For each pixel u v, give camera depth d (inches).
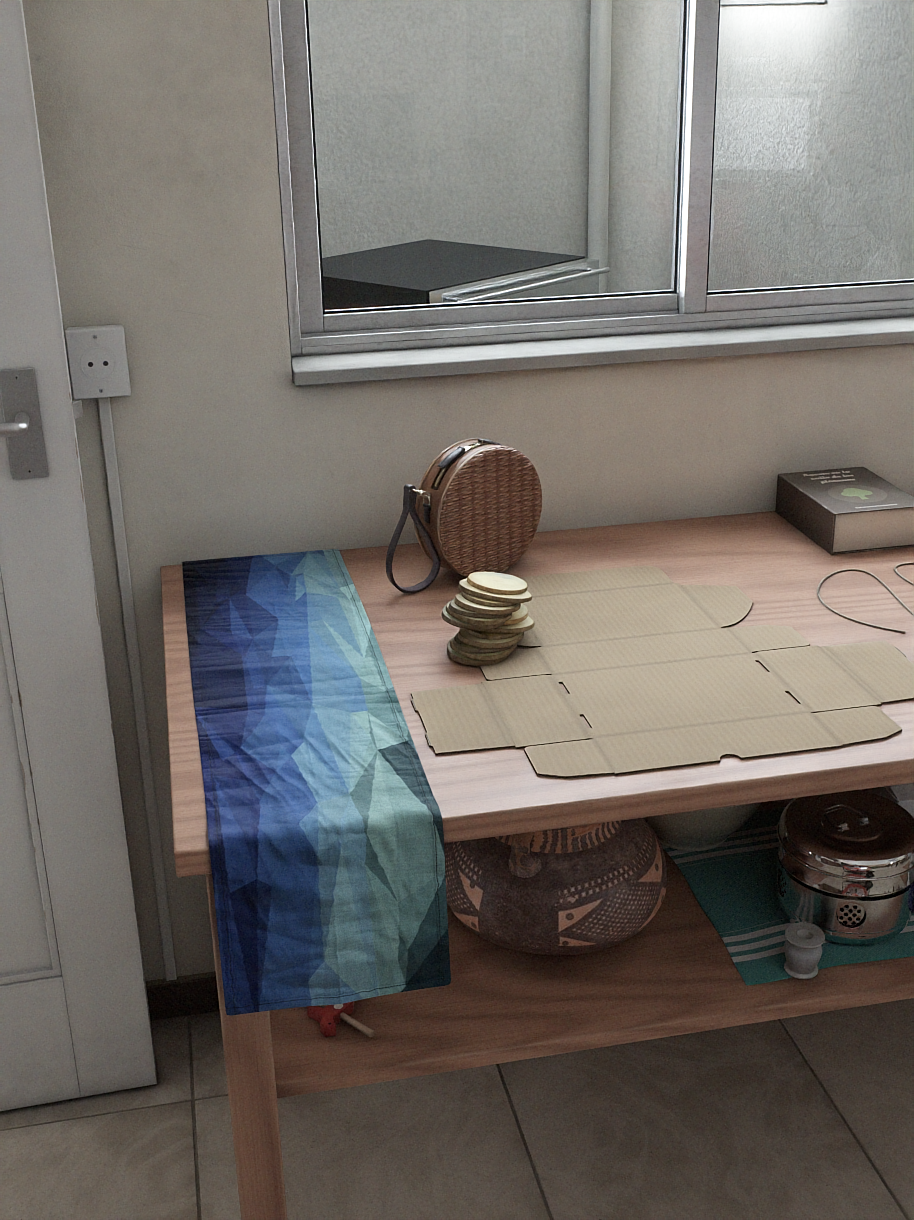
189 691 63.89
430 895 54.22
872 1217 73.98
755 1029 87.73
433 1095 82.98
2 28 62.02
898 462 86.16
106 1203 75.92
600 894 63.31
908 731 58.96
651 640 67.69
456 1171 77.50
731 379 82.00
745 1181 76.41
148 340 74.53
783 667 64.62
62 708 74.00
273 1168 59.03
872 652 65.92
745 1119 80.66
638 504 83.67
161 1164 78.42
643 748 57.83
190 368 75.49
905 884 66.73
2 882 77.30
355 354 79.41
